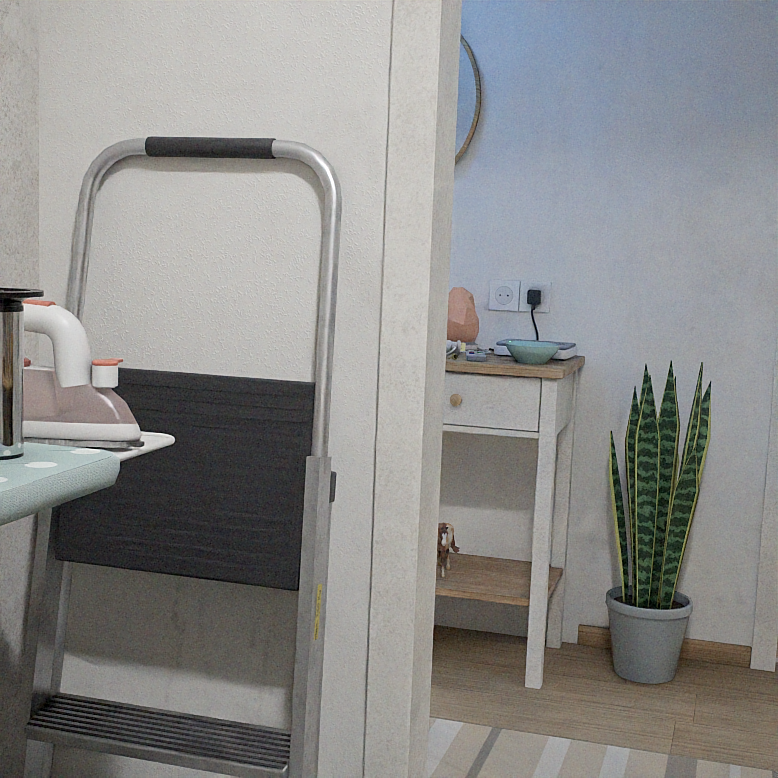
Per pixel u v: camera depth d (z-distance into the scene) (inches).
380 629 62.04
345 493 62.46
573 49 124.11
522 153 126.81
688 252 122.98
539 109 125.79
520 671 121.72
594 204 125.21
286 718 64.88
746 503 124.02
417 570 61.26
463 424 116.35
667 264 123.71
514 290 128.29
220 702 65.95
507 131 127.01
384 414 60.70
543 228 127.02
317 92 60.53
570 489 127.78
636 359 125.68
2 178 62.50
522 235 127.75
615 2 122.39
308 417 60.08
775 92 118.89
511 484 131.07
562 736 106.04
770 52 118.62
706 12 119.95
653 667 118.83
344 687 63.68
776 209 120.05
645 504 117.80
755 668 124.96
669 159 122.52
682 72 121.24
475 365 114.63
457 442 132.34
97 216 64.90
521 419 114.62
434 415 62.27
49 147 65.29
